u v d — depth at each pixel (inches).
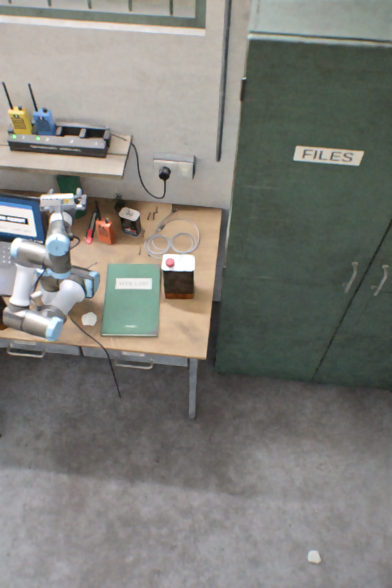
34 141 73.69
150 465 95.77
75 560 87.96
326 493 93.26
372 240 63.21
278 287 73.79
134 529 90.35
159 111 73.03
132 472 95.16
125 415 100.50
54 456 96.62
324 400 101.92
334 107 48.12
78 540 89.50
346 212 59.54
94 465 95.79
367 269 68.43
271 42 43.64
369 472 95.07
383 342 83.48
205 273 81.32
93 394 102.63
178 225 86.06
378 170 53.82
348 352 87.63
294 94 47.45
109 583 86.24
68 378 104.32
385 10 45.25
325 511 91.76
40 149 74.50
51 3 64.02
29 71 69.96
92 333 76.13
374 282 70.34
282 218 61.60
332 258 66.89
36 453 96.91
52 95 72.81
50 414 100.62
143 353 77.20
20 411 100.93
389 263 66.56
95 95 71.99
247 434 98.61
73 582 86.32
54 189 89.08
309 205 59.26
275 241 65.32
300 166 54.56
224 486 93.90
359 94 46.70
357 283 70.97
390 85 45.62
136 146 78.91
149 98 71.40
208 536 89.78
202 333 76.10
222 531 90.17
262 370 97.37
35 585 86.12
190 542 89.31
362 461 96.06
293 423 99.65
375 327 79.91
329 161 53.53
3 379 104.24
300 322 81.18
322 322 80.44
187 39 63.61
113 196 83.64
